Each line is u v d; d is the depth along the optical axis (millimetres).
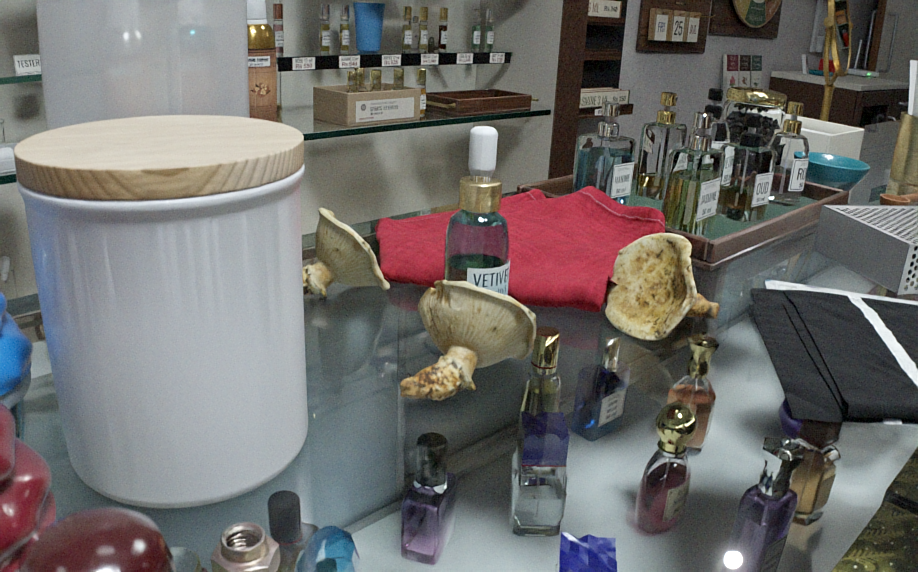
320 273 432
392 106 1411
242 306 238
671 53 2500
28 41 1126
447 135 1870
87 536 116
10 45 1107
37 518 175
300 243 268
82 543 114
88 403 237
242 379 246
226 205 222
